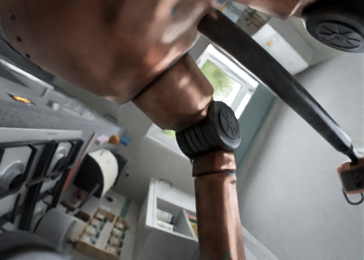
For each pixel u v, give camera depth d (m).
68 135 0.420
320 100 1.739
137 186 1.466
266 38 1.813
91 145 0.704
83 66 0.116
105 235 0.744
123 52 0.121
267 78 0.308
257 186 1.796
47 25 0.075
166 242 0.699
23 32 0.071
